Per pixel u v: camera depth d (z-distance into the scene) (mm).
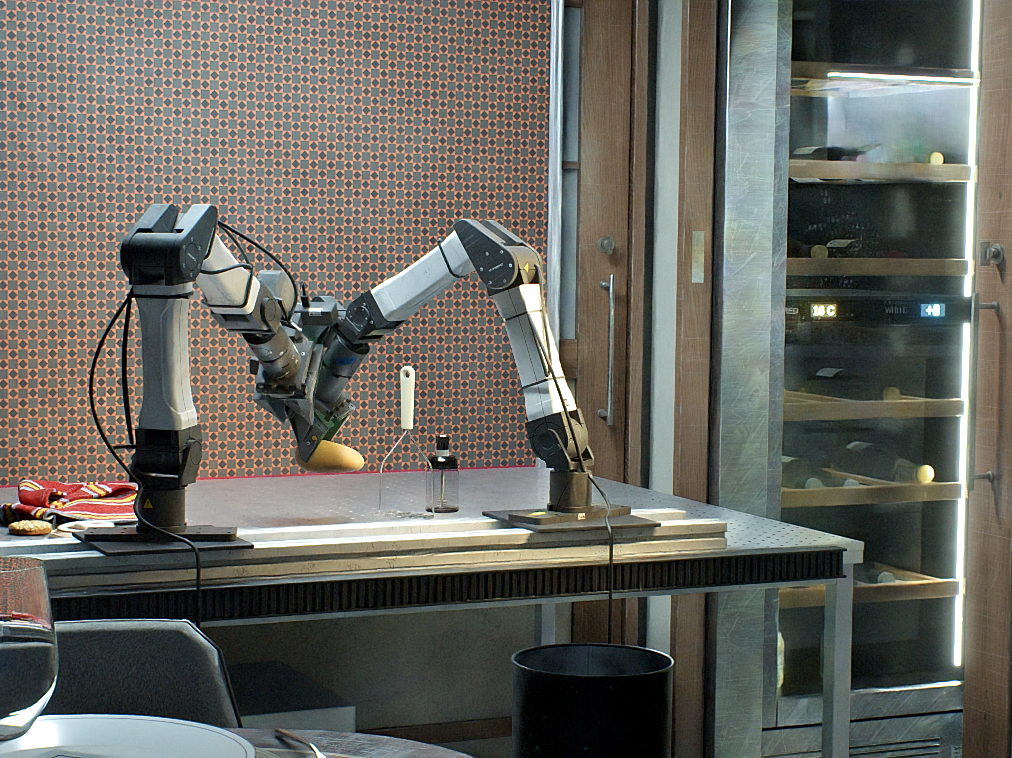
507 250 3043
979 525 3238
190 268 2766
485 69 4026
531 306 3057
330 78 3896
